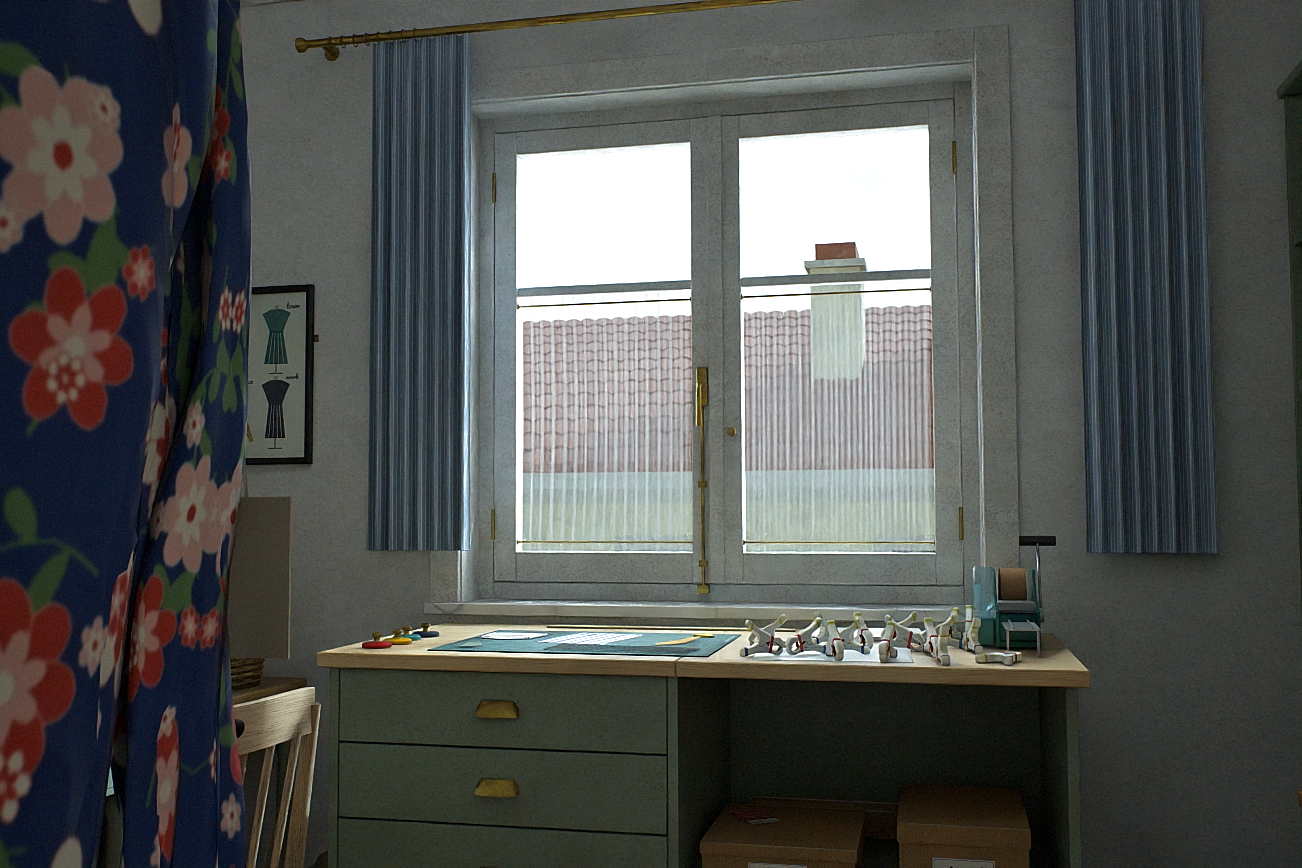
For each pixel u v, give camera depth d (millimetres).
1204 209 2724
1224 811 2727
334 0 3336
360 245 3278
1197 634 2760
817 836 2382
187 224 336
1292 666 2712
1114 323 2753
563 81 3157
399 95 3193
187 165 316
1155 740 2767
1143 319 2756
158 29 302
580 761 2367
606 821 2349
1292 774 2701
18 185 260
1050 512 2845
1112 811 2780
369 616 3214
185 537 320
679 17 3113
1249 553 2745
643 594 3175
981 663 2260
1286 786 2702
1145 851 2760
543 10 3197
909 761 2811
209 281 330
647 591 3173
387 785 2454
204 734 325
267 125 3361
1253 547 2744
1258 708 2723
